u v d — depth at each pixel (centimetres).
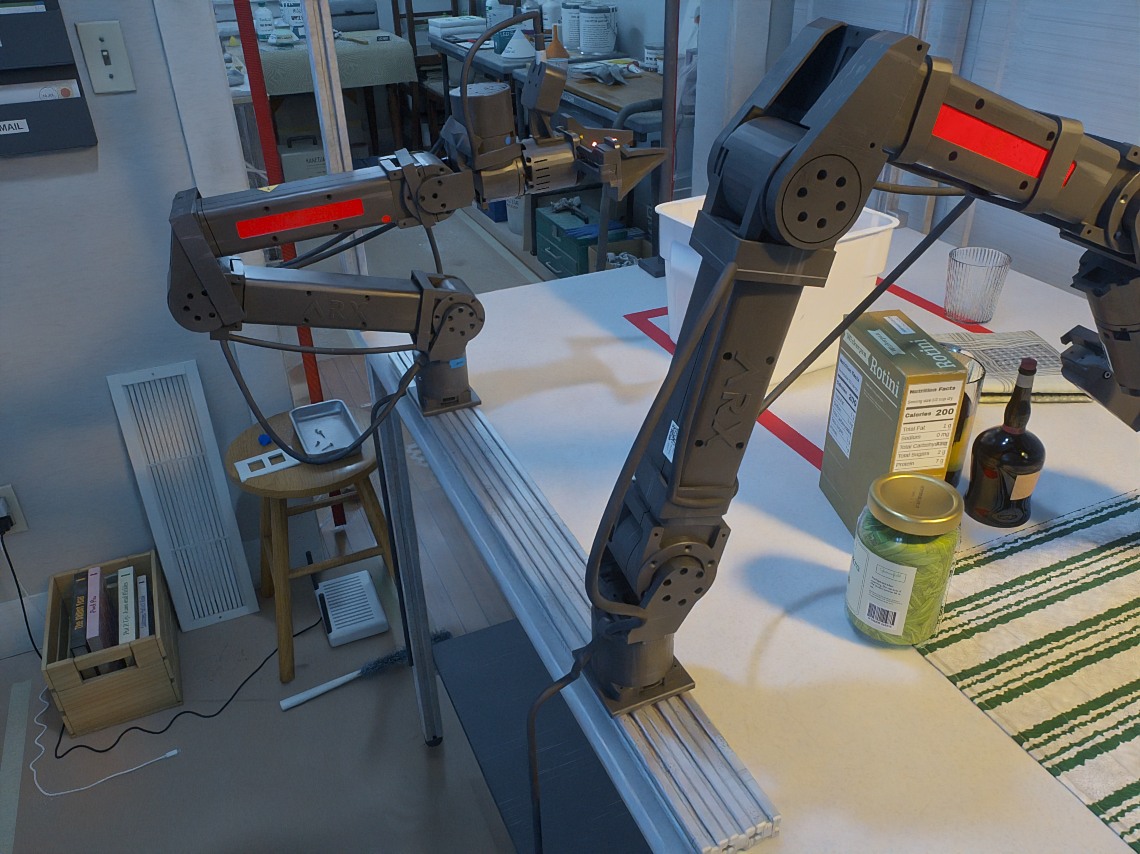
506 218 455.1
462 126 90.4
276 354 192.3
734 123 53.5
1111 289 62.5
